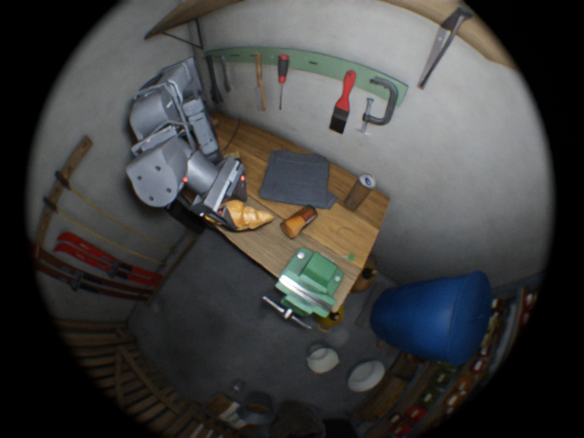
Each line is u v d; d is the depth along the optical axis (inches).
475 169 10.49
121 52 7.73
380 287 43.01
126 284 32.51
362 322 37.54
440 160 14.03
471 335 8.36
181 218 42.14
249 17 11.66
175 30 13.24
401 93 11.24
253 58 16.99
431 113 11.18
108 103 12.35
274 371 33.52
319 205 22.54
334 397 26.99
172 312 40.03
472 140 8.99
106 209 21.61
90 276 16.37
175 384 23.88
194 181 8.67
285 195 23.29
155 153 4.78
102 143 15.36
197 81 11.17
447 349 9.13
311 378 32.13
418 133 14.08
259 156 27.15
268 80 20.86
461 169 12.24
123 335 25.39
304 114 23.02
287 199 23.08
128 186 26.04
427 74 7.24
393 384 21.83
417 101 11.43
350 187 24.65
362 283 37.46
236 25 13.34
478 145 8.62
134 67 12.57
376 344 31.27
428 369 17.09
